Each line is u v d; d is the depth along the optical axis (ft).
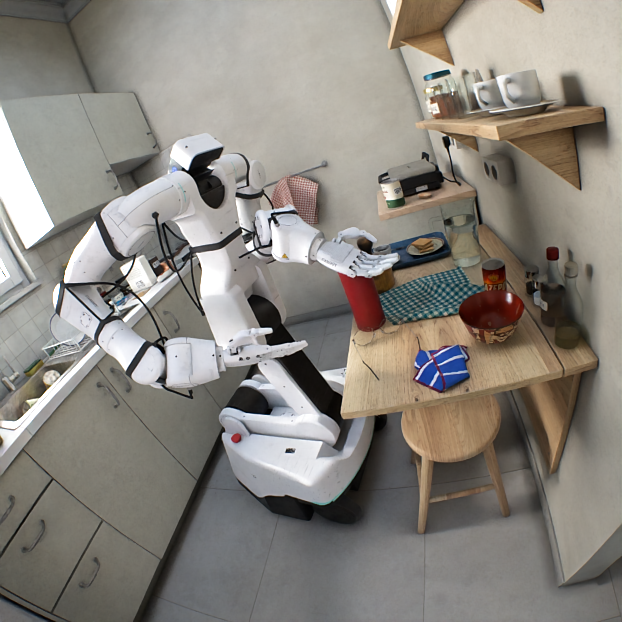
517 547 2.418
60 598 2.032
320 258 2.316
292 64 5.396
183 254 6.354
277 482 3.382
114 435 3.523
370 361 2.387
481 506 3.024
